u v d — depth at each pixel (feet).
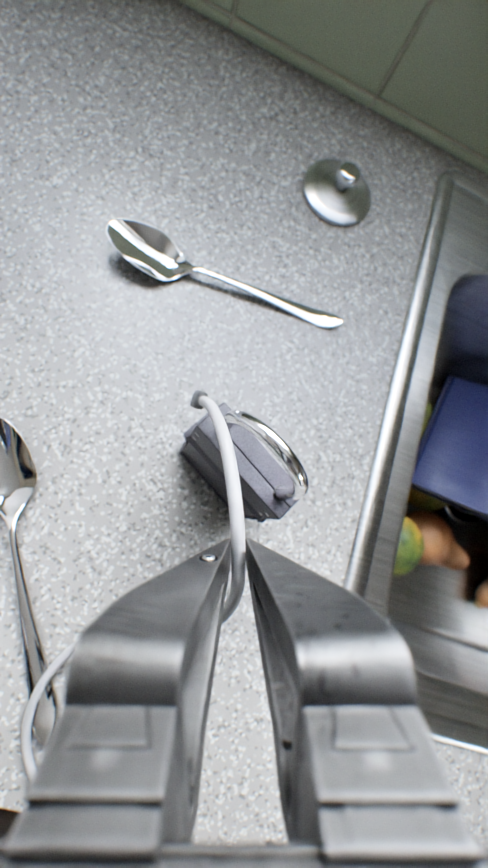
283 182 1.076
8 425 0.738
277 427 0.936
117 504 0.817
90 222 0.920
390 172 1.178
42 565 0.763
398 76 1.116
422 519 1.491
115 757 0.179
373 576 0.915
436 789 0.165
